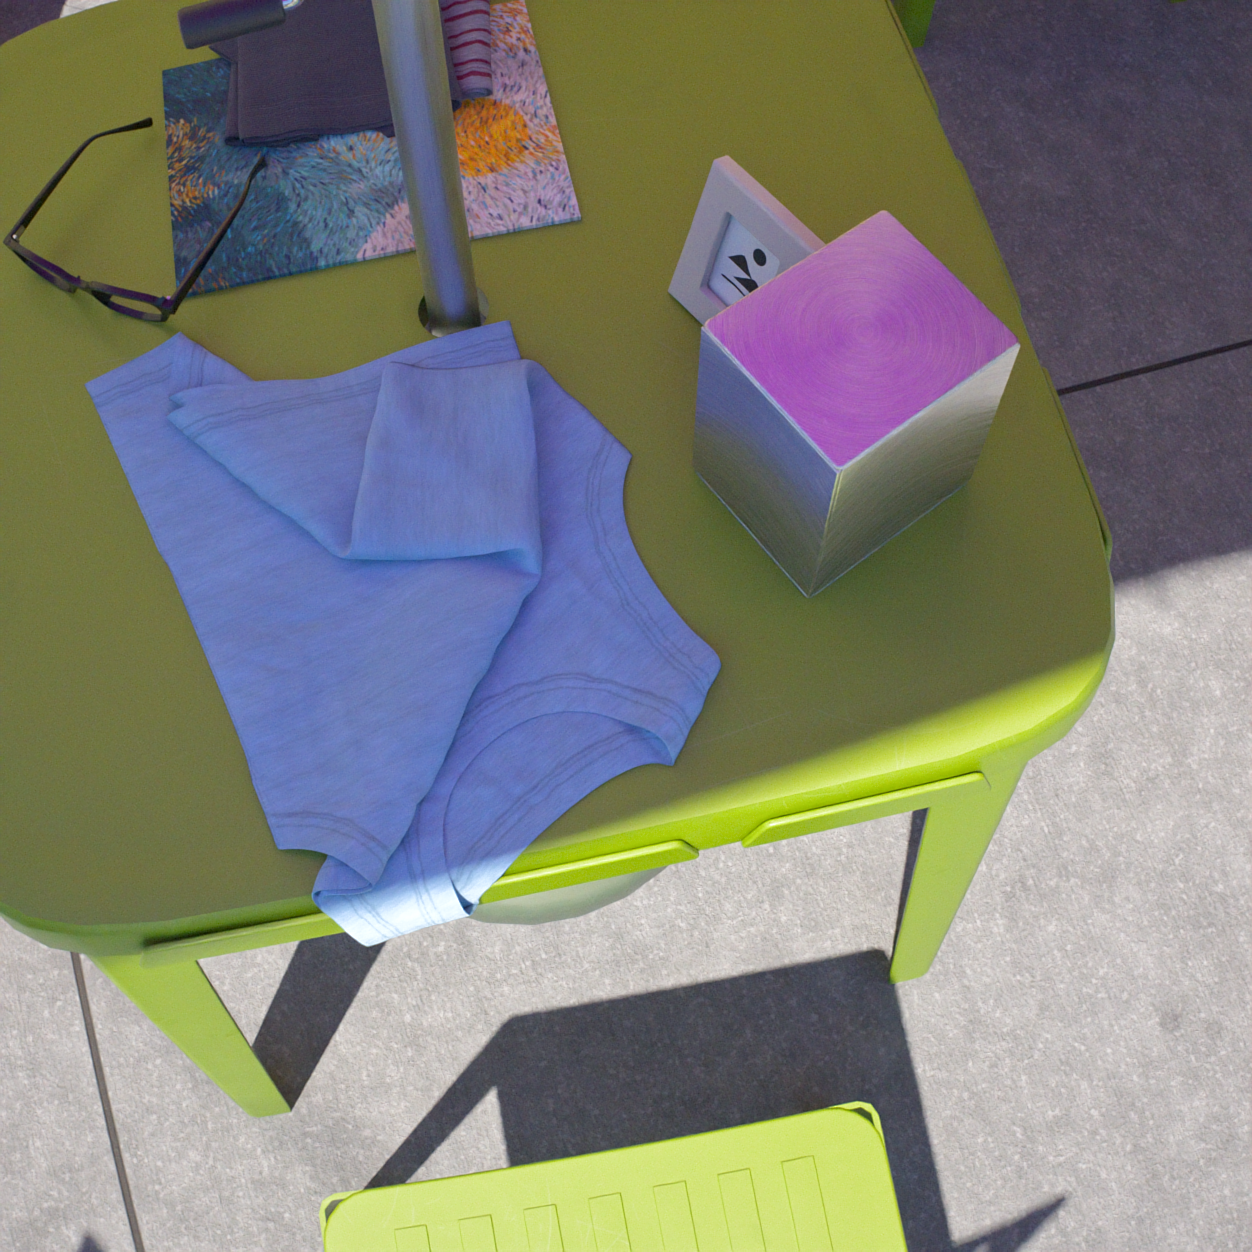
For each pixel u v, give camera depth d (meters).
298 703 0.855
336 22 1.034
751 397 0.784
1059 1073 1.459
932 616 0.877
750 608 0.879
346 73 1.023
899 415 0.761
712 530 0.899
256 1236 1.400
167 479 0.913
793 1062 1.468
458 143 1.013
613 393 0.937
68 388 0.943
